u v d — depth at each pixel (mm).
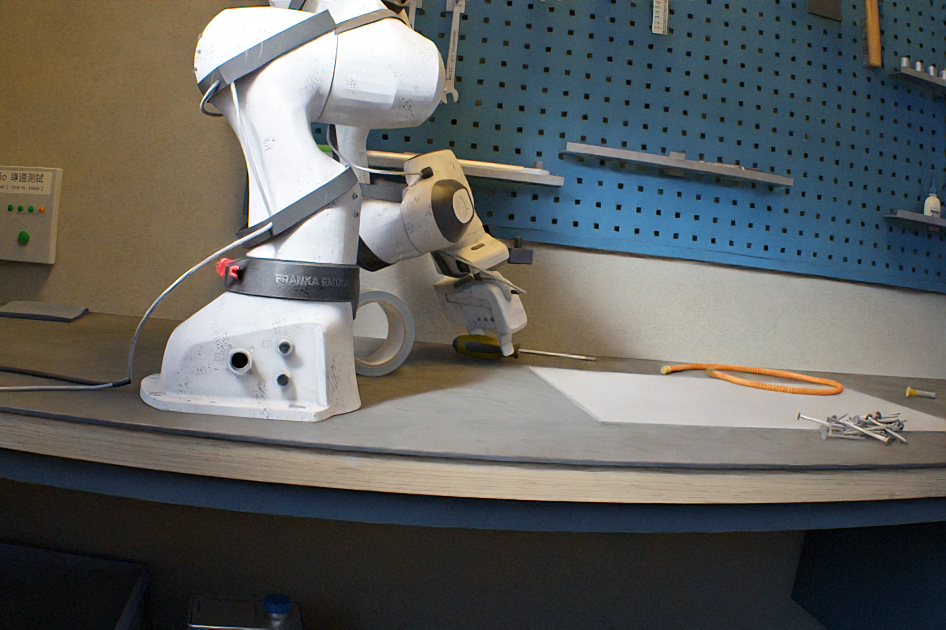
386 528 1430
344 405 766
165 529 1380
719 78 1415
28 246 1276
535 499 681
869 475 725
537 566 1473
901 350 1538
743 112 1426
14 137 1282
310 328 734
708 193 1430
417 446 670
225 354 716
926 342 1546
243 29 696
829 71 1443
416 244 1098
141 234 1331
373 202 1118
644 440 770
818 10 1386
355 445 654
